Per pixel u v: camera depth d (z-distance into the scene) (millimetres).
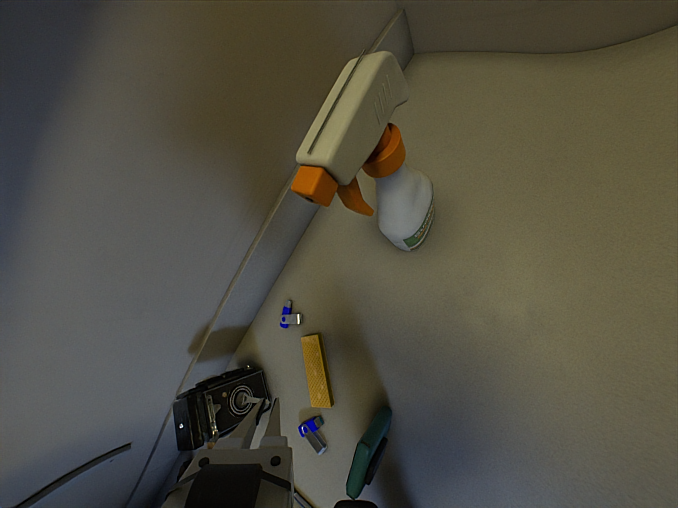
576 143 173
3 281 128
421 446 192
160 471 426
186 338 313
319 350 283
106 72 120
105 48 113
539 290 172
